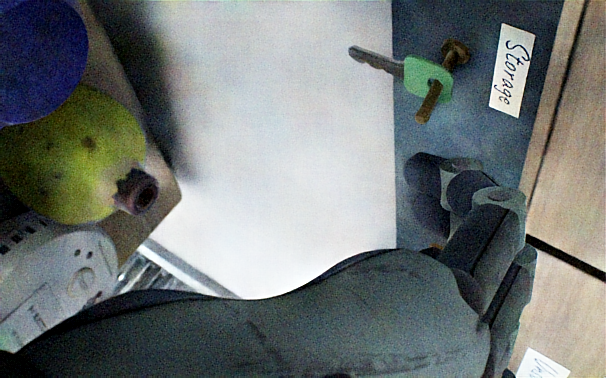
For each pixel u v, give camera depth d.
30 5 0.290
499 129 0.320
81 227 0.514
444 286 0.130
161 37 0.493
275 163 0.533
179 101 0.559
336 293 0.125
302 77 0.416
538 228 0.287
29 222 0.495
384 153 0.423
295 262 0.679
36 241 0.482
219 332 0.112
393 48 0.324
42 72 0.312
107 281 0.566
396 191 0.423
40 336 0.111
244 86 0.470
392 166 0.428
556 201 0.267
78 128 0.420
